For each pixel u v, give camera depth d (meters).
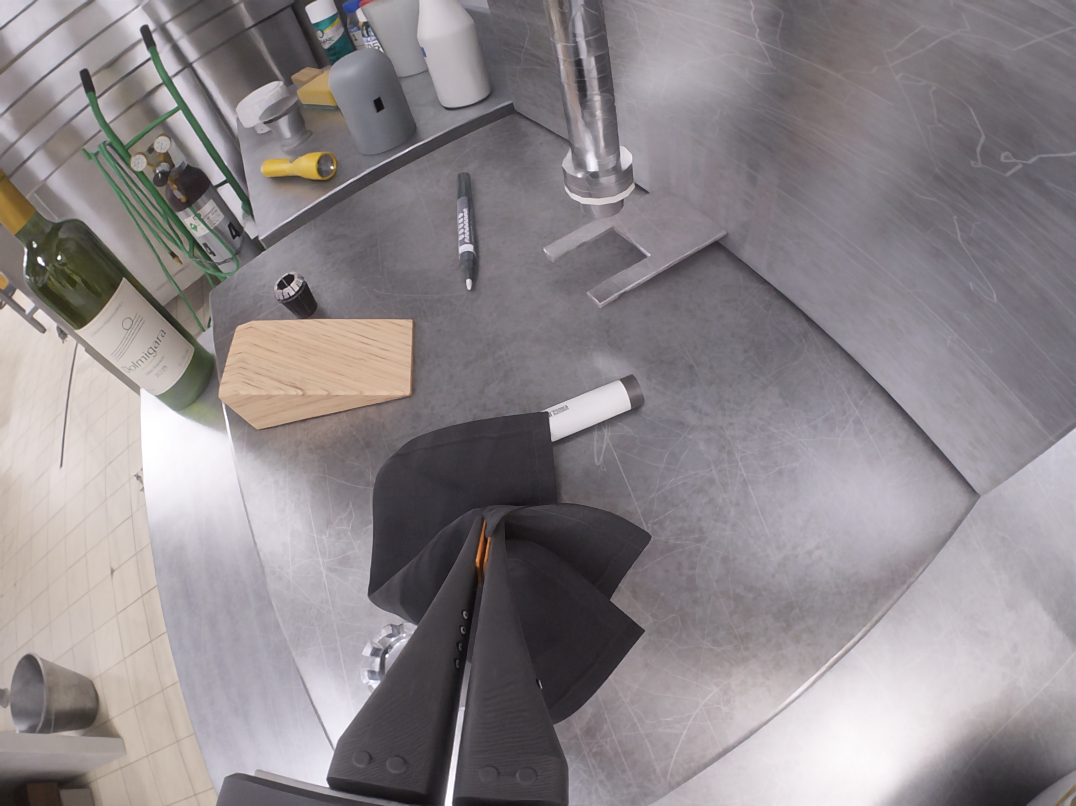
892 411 0.238
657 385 0.275
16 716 0.899
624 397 0.258
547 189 0.380
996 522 0.239
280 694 0.277
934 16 0.100
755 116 0.215
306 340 0.304
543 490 0.250
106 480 1.630
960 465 0.205
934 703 0.199
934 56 0.111
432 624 0.140
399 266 0.366
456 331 0.321
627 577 0.227
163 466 0.398
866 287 0.217
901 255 0.184
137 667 1.192
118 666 1.200
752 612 0.206
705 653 0.202
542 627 0.203
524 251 0.347
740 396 0.262
